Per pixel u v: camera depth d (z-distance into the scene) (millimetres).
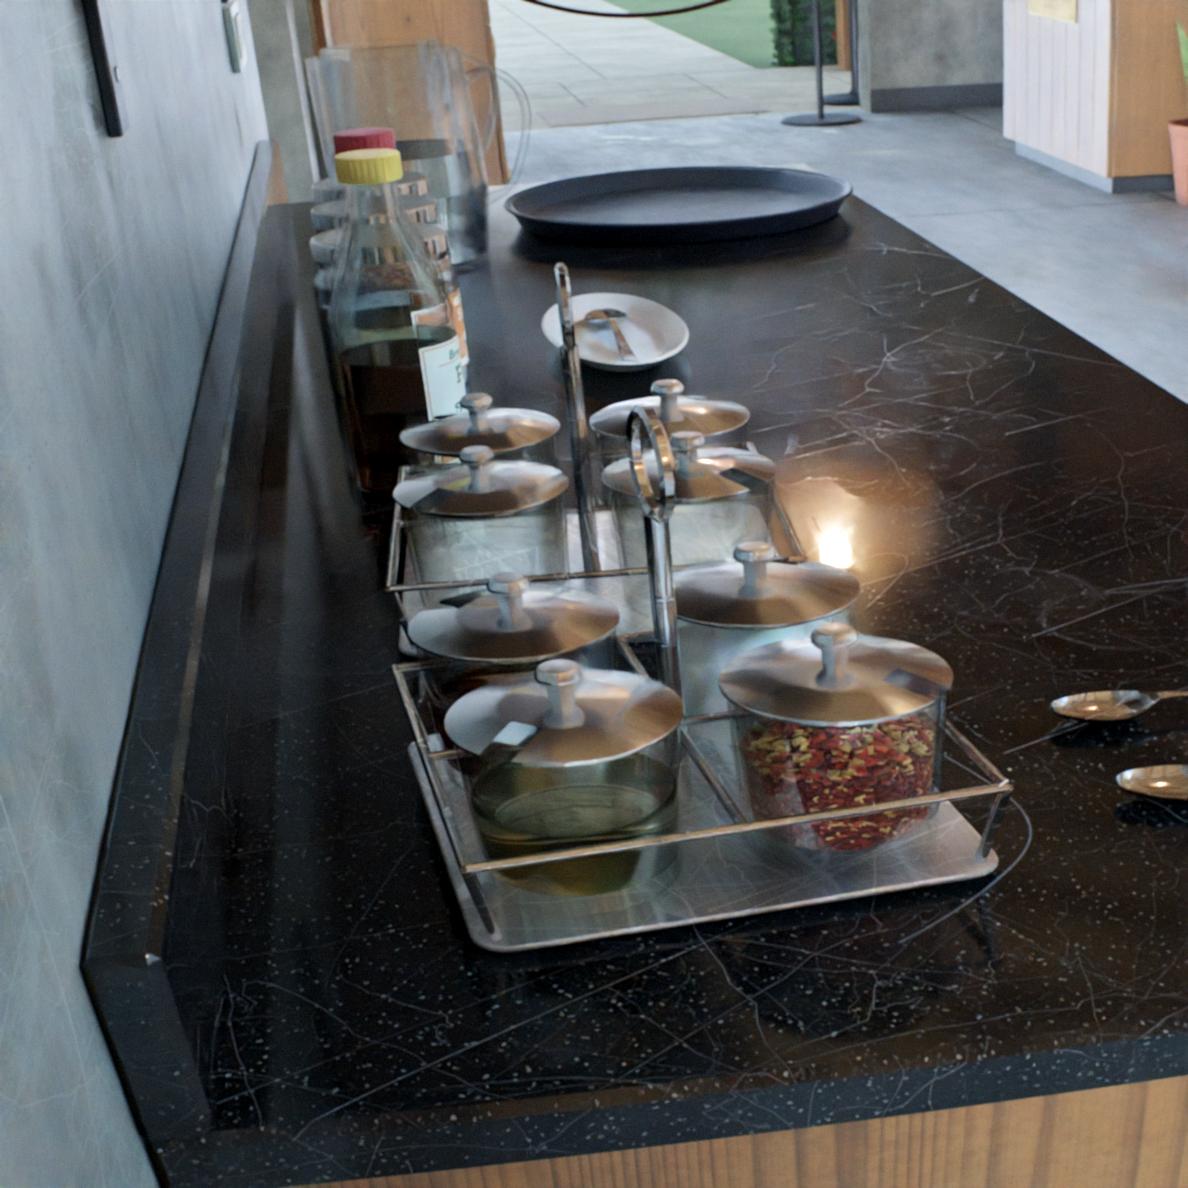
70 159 637
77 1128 421
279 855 633
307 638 807
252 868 625
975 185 5869
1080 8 5512
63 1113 410
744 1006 536
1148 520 883
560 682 558
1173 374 3775
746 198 1699
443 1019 538
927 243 1492
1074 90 5690
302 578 874
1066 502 912
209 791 601
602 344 1227
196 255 1041
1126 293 4436
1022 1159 558
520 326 1303
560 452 1030
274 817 658
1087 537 867
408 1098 504
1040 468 962
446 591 838
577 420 806
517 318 1326
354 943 579
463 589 839
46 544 505
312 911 598
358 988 555
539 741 548
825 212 1580
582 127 7547
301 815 658
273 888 612
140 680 610
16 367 498
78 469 571
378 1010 544
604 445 1037
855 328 1248
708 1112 508
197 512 764
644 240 1536
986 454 987
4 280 497
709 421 838
